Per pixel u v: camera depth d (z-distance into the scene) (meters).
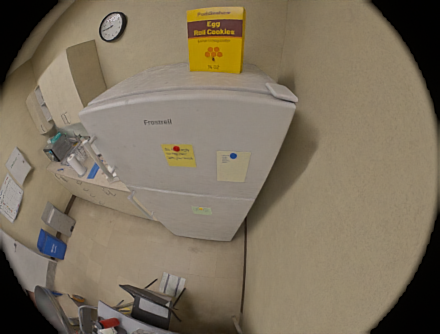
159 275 1.194
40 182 0.937
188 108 0.296
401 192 0.079
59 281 0.614
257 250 0.975
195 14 0.270
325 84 0.322
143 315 0.588
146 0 0.342
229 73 0.420
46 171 1.077
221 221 0.874
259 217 1.084
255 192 0.548
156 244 1.448
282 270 0.508
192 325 0.795
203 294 1.079
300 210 0.494
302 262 0.381
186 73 0.430
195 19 0.287
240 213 0.737
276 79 0.774
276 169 0.829
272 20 0.457
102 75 0.754
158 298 0.617
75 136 1.250
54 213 1.018
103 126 0.344
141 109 0.301
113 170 0.498
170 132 0.354
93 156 0.378
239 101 0.272
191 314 0.898
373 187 0.164
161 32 0.568
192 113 0.306
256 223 1.147
